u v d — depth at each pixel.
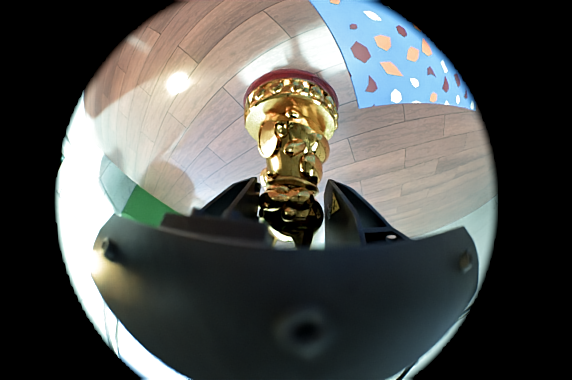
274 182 0.082
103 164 0.223
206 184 0.302
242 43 0.078
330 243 0.068
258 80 0.071
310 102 0.067
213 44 0.074
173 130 0.178
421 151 0.138
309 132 0.079
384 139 0.151
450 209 0.226
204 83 0.118
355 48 0.065
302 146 0.076
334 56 0.082
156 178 0.303
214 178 0.281
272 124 0.078
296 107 0.073
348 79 0.101
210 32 0.058
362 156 0.188
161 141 0.196
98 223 0.267
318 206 0.077
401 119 0.116
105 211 0.338
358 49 0.064
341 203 0.056
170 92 0.119
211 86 0.123
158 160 0.241
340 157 0.199
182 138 0.194
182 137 0.192
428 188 0.196
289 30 0.064
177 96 0.127
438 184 0.174
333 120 0.080
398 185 0.218
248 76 0.115
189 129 0.179
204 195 0.345
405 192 0.228
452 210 0.226
